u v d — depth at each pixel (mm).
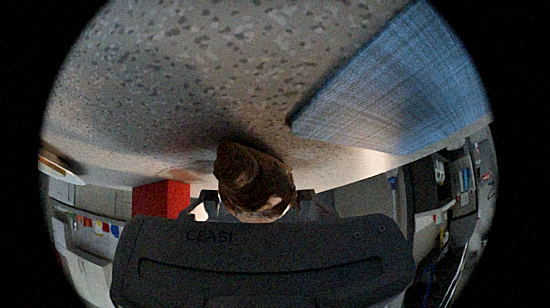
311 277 87
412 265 72
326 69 57
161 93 64
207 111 82
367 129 96
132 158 134
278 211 142
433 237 1103
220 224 117
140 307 58
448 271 807
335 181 246
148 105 70
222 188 164
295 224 119
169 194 205
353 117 85
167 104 72
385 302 63
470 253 1447
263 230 114
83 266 781
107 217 980
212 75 59
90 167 152
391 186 1113
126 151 118
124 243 88
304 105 80
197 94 69
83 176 201
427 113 70
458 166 1086
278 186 119
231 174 95
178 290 72
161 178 208
